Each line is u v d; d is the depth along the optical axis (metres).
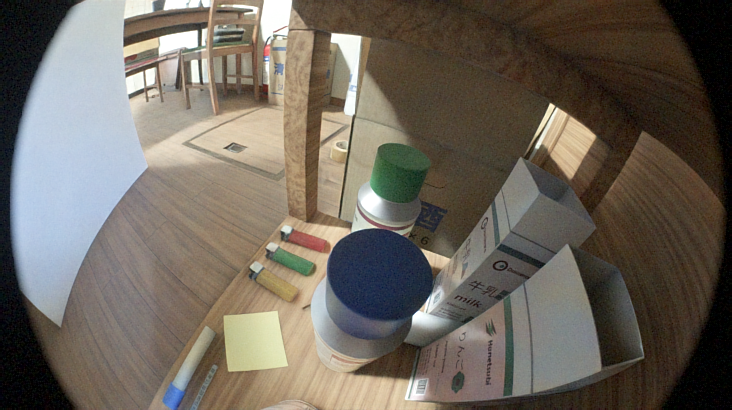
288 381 0.182
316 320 0.114
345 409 0.169
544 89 0.141
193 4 0.954
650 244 0.091
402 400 0.184
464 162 0.308
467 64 0.213
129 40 0.494
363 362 0.121
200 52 0.752
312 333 0.236
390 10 0.146
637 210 0.123
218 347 0.185
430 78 0.245
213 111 0.978
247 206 0.535
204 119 0.942
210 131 0.838
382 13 0.150
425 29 0.150
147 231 0.377
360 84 0.308
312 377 0.192
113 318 0.185
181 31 0.889
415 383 0.186
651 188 0.099
